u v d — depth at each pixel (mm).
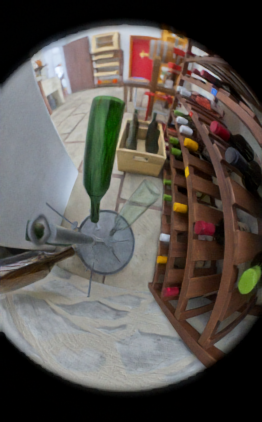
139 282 502
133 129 740
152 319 229
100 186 677
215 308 77
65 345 63
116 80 1503
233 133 223
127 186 677
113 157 758
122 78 1514
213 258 201
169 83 611
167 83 624
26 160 229
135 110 1064
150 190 673
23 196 252
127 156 572
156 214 626
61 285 320
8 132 105
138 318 236
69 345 69
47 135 291
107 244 292
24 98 87
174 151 436
